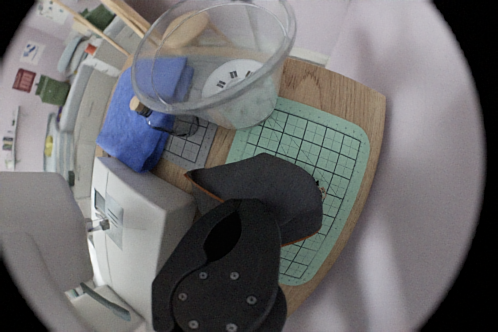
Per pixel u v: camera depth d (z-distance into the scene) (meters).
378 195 0.147
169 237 0.154
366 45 0.228
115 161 0.204
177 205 0.161
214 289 0.056
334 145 0.165
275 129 0.185
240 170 0.171
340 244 0.157
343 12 0.367
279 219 0.146
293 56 0.887
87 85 1.064
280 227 0.177
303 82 0.179
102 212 0.152
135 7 0.601
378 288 0.068
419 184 0.074
